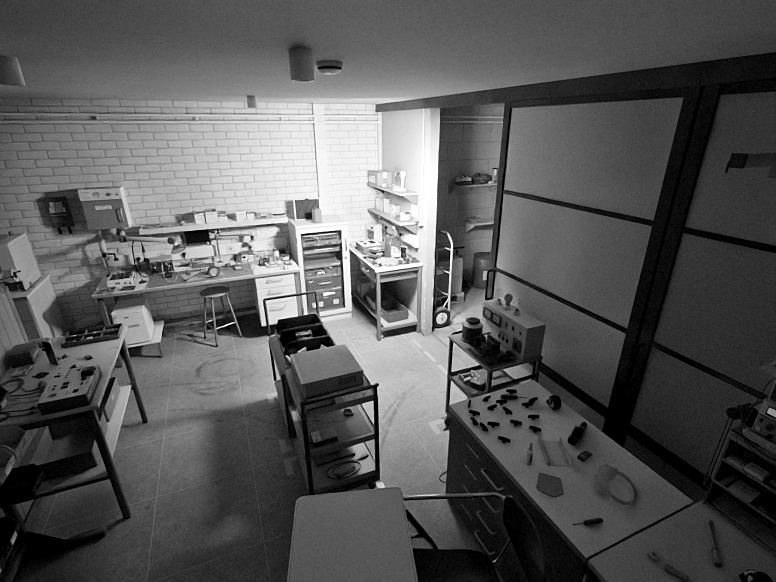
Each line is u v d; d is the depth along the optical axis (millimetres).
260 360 4214
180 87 2685
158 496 2665
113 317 3966
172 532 2428
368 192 5159
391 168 4822
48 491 2261
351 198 5100
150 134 4053
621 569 1494
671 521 1675
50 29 1089
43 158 3795
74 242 4117
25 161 3750
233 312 4547
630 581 1455
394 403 3552
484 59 1602
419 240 4442
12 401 2218
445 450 3035
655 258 1997
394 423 3313
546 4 881
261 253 4898
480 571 1761
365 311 5323
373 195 5199
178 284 4002
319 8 905
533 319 2714
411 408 3488
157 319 4691
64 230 4051
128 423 3323
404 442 3113
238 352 4365
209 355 4309
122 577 2186
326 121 4609
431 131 3891
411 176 4378
